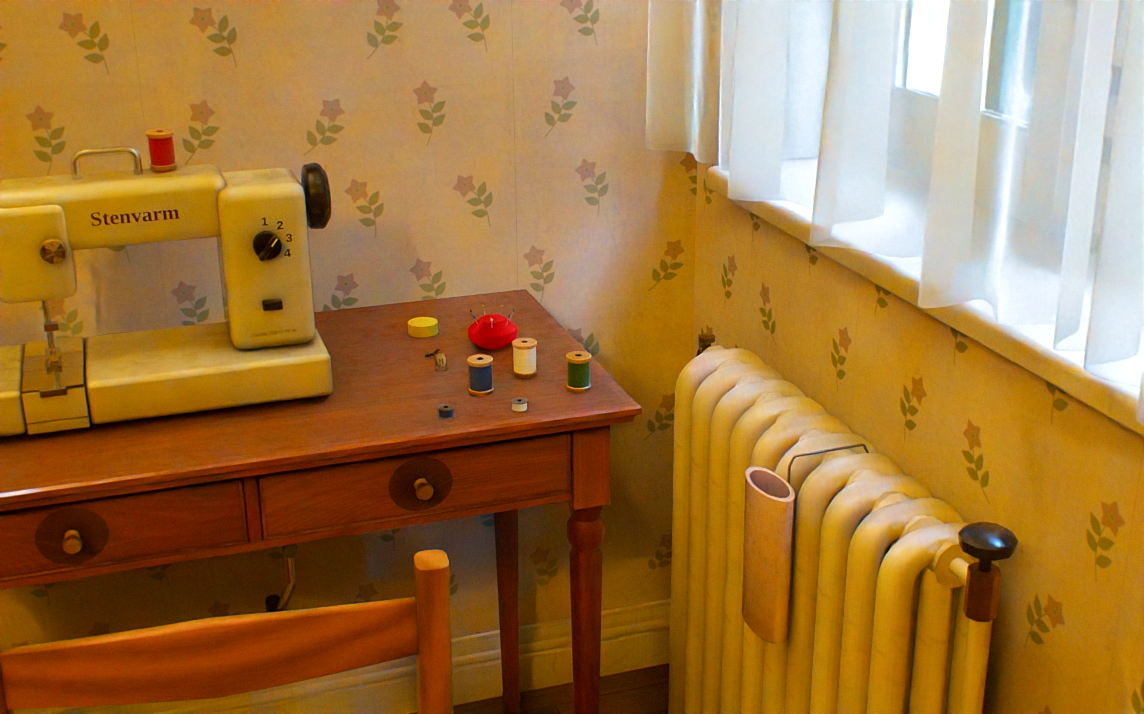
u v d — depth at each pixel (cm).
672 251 226.8
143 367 170.0
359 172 206.3
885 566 142.9
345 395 177.4
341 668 109.5
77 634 216.6
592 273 223.7
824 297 187.7
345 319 204.4
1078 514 141.5
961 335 157.7
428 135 207.7
